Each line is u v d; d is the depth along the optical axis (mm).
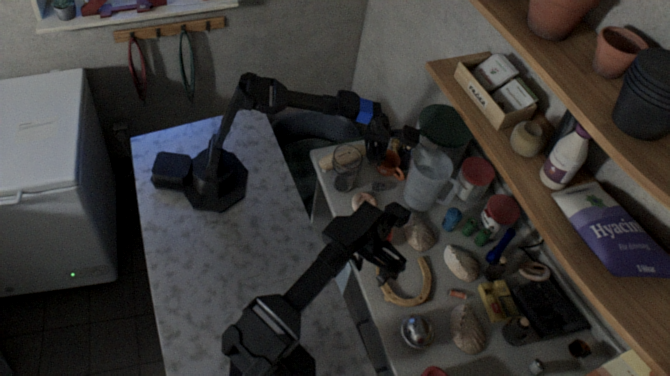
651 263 875
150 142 1586
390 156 1530
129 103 2279
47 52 1998
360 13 2261
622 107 788
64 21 1881
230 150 1559
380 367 1194
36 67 2032
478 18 1457
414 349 1092
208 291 1210
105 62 2098
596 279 882
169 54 2152
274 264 1267
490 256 1246
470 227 1297
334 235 877
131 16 1905
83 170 1688
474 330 1100
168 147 1569
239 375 1038
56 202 1618
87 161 1779
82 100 1840
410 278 1238
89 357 1808
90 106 1987
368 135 1307
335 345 1096
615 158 773
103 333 1885
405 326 1097
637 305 861
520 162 1102
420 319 1091
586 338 1124
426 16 1748
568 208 949
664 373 806
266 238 1325
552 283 1180
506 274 1228
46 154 1628
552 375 1068
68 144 1662
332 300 1187
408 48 1909
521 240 1304
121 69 2142
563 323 1124
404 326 1102
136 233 2257
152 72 2194
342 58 2421
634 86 751
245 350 732
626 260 871
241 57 2263
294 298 796
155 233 1337
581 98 868
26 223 1657
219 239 1324
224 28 2132
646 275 867
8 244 1716
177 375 1044
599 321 1117
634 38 893
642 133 775
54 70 1972
